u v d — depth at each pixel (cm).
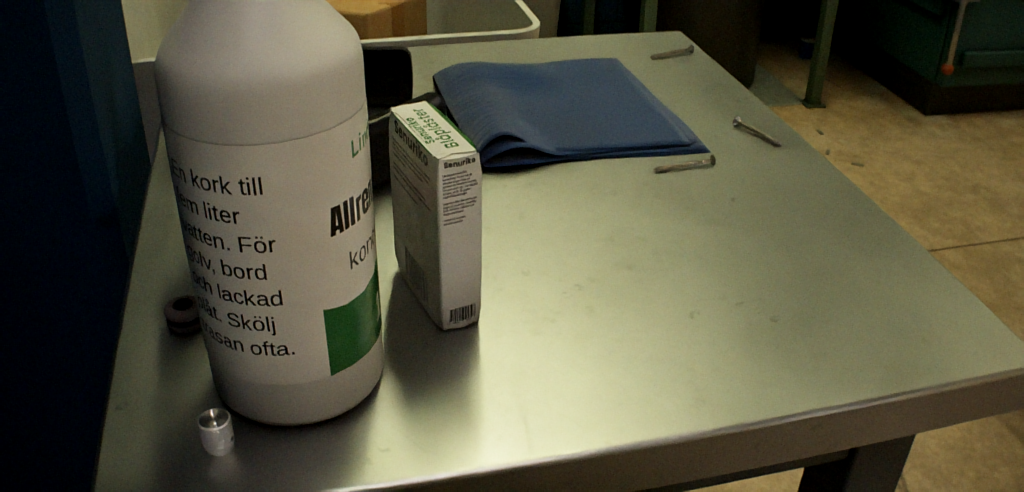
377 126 60.4
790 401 45.3
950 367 47.6
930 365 47.7
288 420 42.3
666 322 50.7
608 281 54.0
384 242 57.2
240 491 39.5
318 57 34.7
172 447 41.6
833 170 67.0
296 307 39.1
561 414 44.3
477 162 45.1
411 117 48.0
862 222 60.6
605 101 75.3
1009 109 303.9
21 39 54.8
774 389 46.1
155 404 44.0
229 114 34.1
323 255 38.5
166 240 56.8
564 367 47.3
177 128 35.4
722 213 61.1
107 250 64.4
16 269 62.9
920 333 50.2
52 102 57.4
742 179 65.3
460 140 45.8
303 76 34.3
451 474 40.9
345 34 36.4
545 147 66.9
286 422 42.4
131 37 115.5
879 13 313.7
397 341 48.8
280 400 41.7
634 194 63.0
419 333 49.5
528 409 44.6
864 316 51.5
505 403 44.9
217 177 35.6
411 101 63.3
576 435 43.1
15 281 63.4
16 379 67.6
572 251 56.7
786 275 54.9
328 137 36.2
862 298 53.0
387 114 61.4
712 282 54.2
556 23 274.2
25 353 66.7
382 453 41.8
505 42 88.2
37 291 64.2
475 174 45.3
